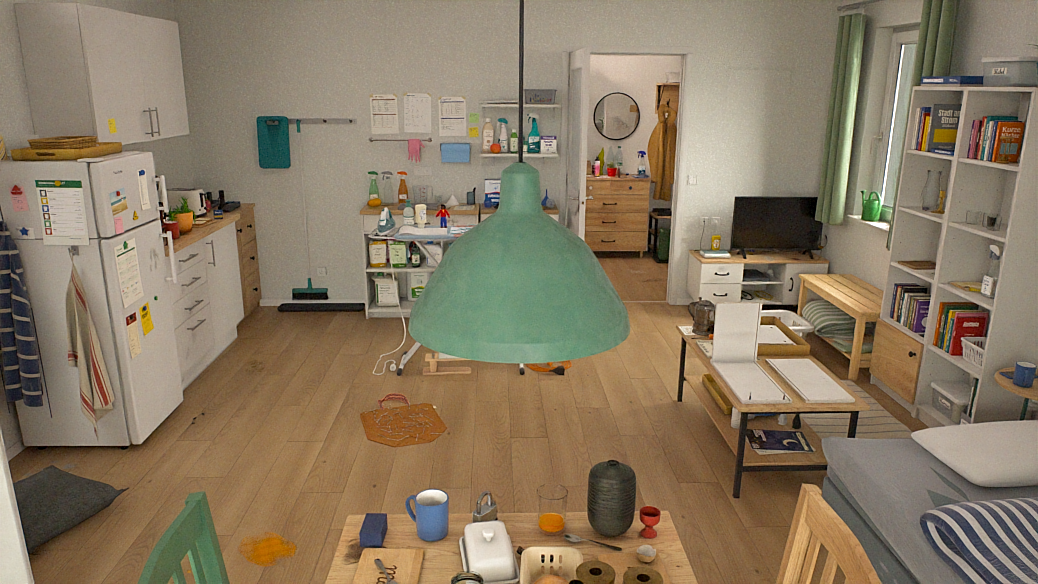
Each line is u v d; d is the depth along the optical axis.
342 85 5.692
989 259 3.890
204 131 5.748
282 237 6.003
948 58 4.129
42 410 3.599
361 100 5.728
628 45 5.685
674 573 1.615
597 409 4.229
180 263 4.250
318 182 5.891
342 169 5.869
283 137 5.720
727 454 3.718
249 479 3.441
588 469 3.564
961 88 3.694
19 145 3.673
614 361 4.971
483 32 5.622
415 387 4.515
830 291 4.981
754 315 3.577
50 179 3.293
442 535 1.726
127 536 2.990
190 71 5.621
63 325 3.483
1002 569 1.989
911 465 2.693
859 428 3.999
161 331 3.907
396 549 1.677
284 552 2.903
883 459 2.737
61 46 3.681
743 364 3.607
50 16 3.640
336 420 4.061
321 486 3.389
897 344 4.277
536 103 5.611
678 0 5.607
